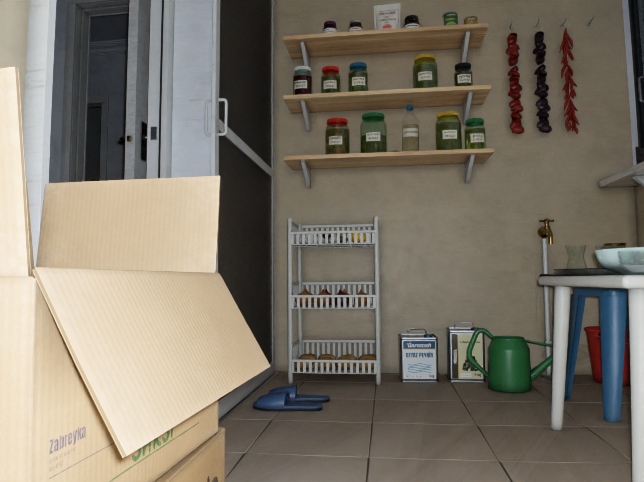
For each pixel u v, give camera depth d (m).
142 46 2.005
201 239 0.740
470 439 1.497
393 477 1.217
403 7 2.702
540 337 2.497
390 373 2.567
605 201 2.501
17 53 0.830
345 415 1.782
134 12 1.978
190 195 0.753
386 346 2.590
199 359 0.524
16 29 0.828
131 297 0.468
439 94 2.463
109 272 0.457
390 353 2.585
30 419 0.359
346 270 2.644
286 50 2.769
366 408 1.876
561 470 1.240
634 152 2.502
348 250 2.649
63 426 0.393
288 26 2.778
